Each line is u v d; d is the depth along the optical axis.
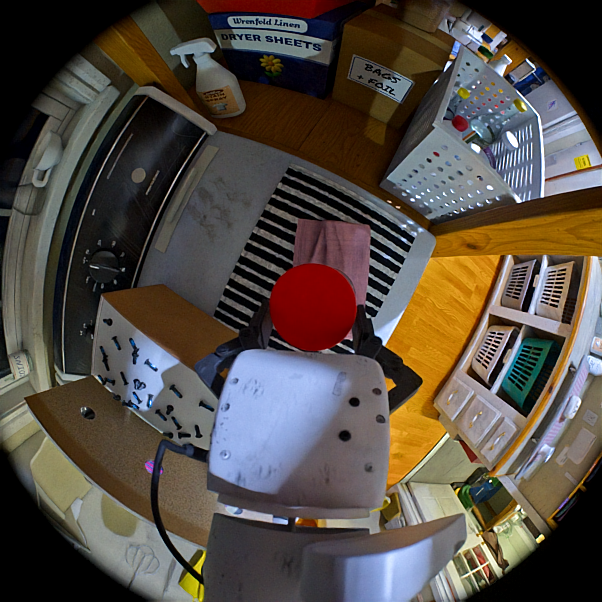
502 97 0.199
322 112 0.426
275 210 0.381
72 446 0.108
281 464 0.078
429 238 0.393
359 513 0.058
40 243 0.215
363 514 0.059
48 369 0.332
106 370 0.243
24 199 0.154
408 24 0.147
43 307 0.294
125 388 0.247
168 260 0.396
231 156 0.366
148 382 0.244
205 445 0.260
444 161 0.251
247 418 0.098
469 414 0.981
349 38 0.195
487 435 0.779
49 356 0.337
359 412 0.102
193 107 0.333
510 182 0.279
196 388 0.245
